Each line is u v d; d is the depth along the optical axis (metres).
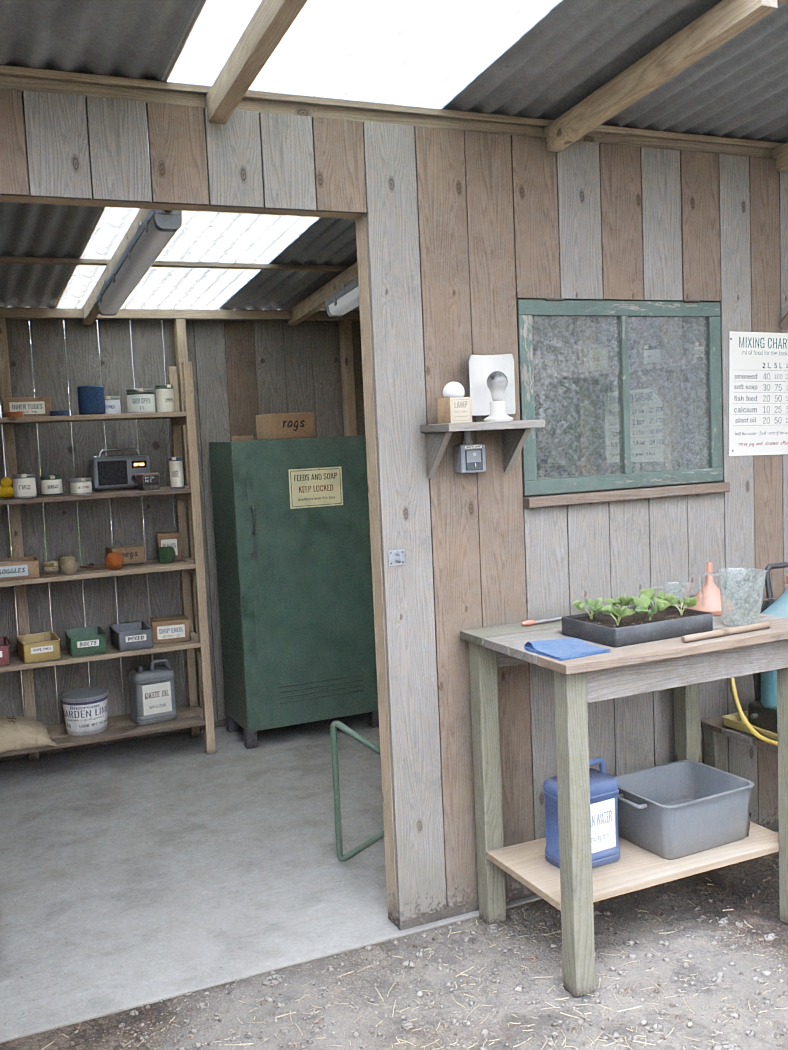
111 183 2.514
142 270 3.612
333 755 3.409
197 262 4.206
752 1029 2.430
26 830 3.884
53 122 2.450
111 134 2.507
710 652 2.717
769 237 3.387
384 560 2.880
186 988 2.711
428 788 2.983
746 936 2.868
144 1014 2.610
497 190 2.957
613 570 3.208
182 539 4.921
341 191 2.760
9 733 4.381
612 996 2.594
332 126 2.738
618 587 3.220
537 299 3.065
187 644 4.665
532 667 3.107
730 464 3.376
